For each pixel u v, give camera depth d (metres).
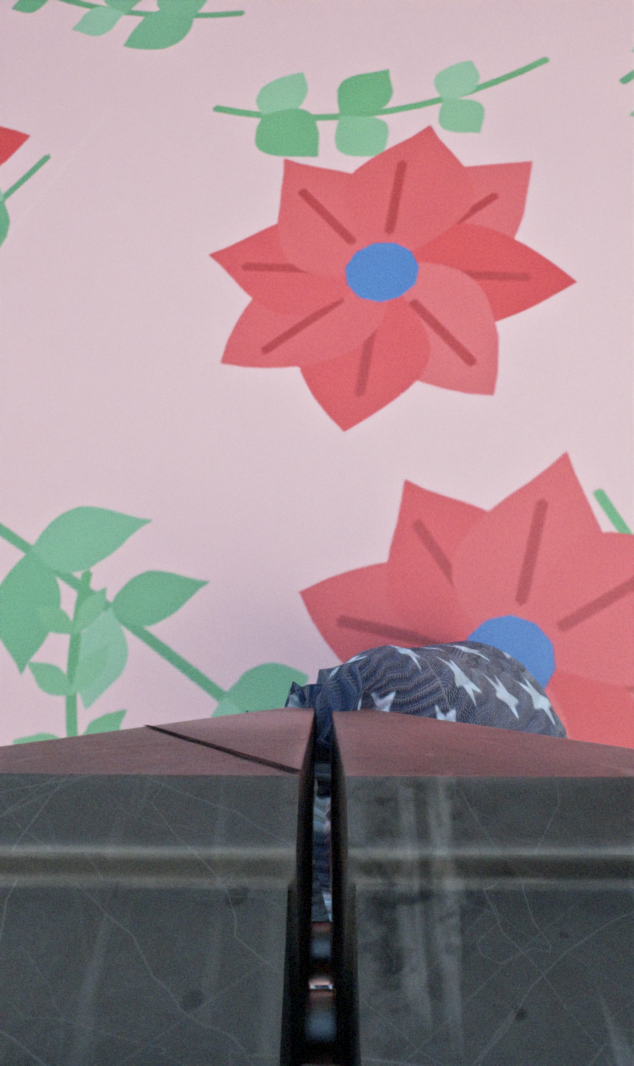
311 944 0.092
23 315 0.326
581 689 0.244
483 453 0.277
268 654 0.262
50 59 0.380
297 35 0.363
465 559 0.264
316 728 0.125
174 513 0.285
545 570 0.259
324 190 0.328
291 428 0.291
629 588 0.253
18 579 0.284
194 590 0.273
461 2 0.356
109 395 0.307
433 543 0.268
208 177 0.339
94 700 0.264
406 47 0.351
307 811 0.075
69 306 0.325
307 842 0.077
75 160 0.354
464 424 0.282
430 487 0.275
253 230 0.326
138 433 0.299
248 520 0.280
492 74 0.338
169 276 0.323
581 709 0.242
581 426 0.275
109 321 0.319
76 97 0.368
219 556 0.277
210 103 0.355
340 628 0.262
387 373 0.293
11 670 0.272
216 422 0.296
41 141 0.361
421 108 0.337
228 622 0.268
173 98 0.359
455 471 0.276
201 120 0.352
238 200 0.333
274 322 0.308
